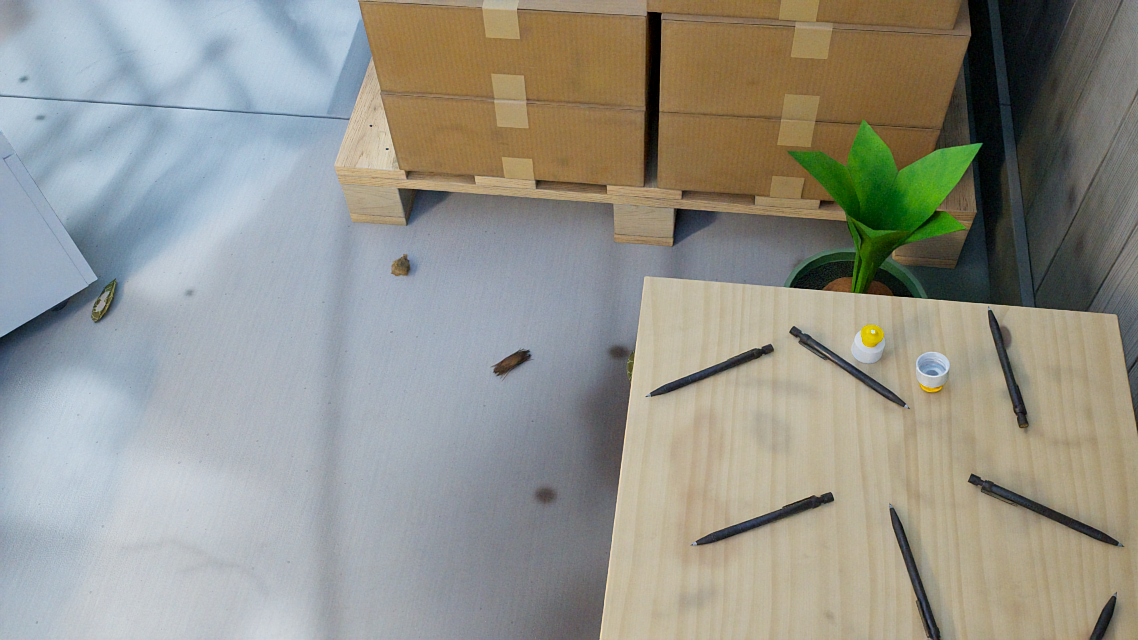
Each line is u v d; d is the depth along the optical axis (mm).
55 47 2246
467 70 1614
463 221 1930
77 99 2157
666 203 1785
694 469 1094
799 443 1104
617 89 1604
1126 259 1277
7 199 1634
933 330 1172
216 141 2071
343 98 2120
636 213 1816
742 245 1869
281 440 1699
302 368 1772
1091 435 1093
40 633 1542
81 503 1654
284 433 1706
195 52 2216
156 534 1619
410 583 1557
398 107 1690
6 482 1681
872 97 1542
